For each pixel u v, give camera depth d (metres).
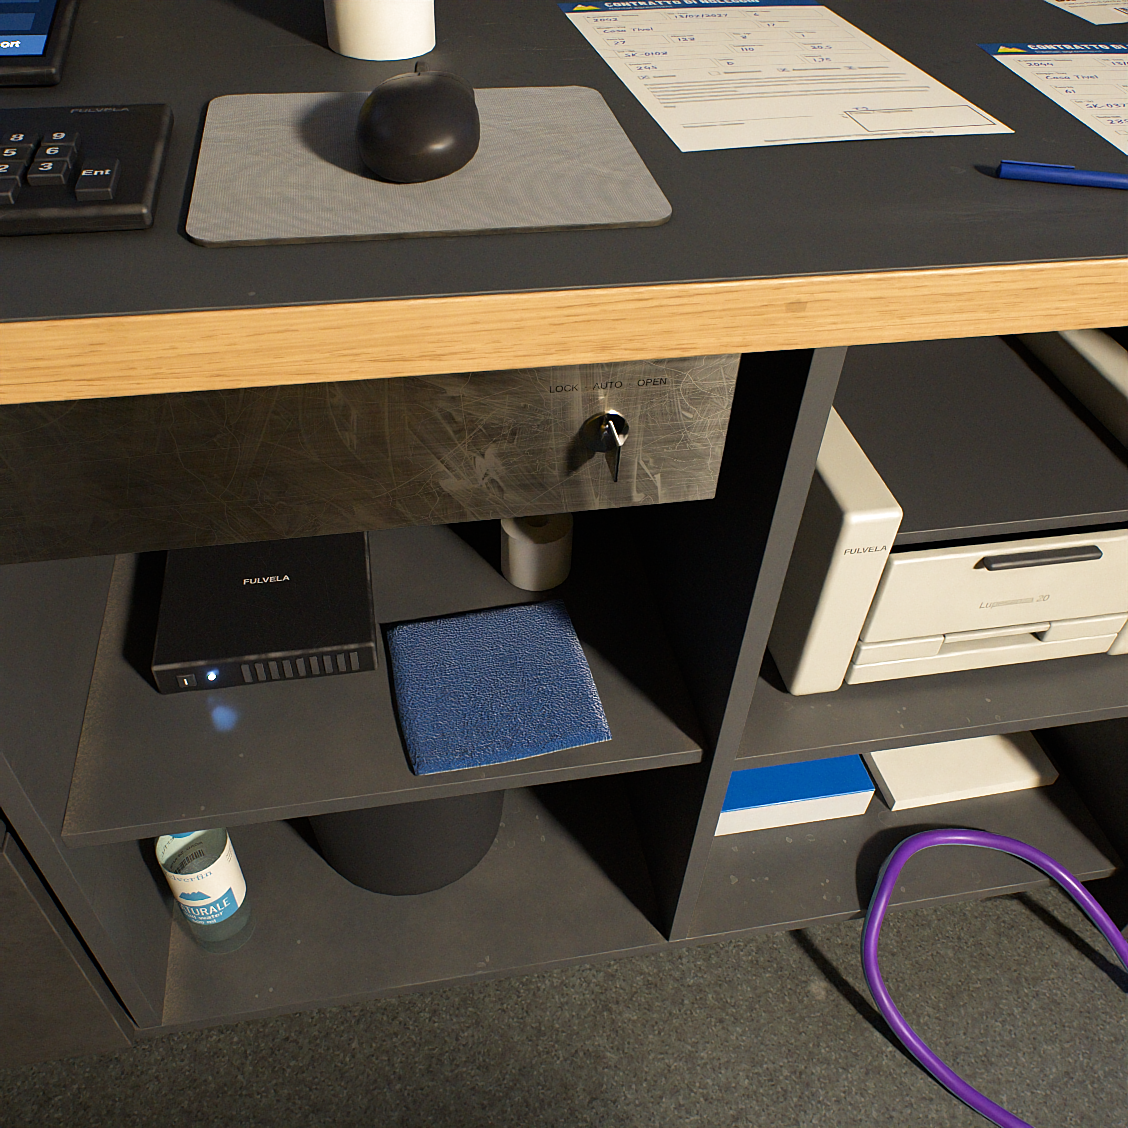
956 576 0.792
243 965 0.988
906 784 1.148
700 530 0.772
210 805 0.753
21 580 0.705
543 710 0.823
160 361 0.420
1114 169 0.553
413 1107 0.991
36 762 0.699
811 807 1.106
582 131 0.556
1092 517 0.798
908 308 0.472
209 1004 0.959
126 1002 0.898
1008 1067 1.039
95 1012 0.864
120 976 0.865
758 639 0.705
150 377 0.424
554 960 1.003
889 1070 1.032
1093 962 1.125
